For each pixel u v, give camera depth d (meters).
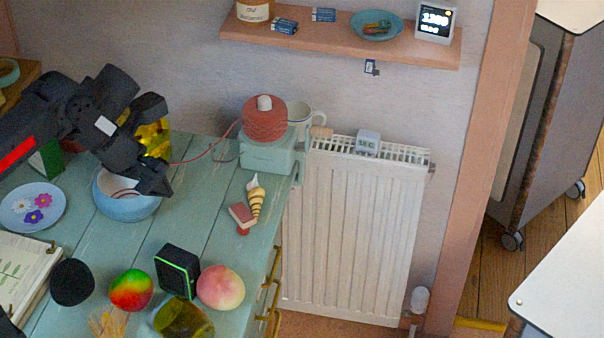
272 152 1.514
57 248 1.348
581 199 2.634
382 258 1.880
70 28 1.702
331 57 1.617
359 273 1.939
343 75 1.643
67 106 0.946
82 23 1.685
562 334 1.175
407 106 1.665
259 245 1.417
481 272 2.384
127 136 1.074
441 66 1.414
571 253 1.302
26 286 1.281
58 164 1.527
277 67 1.664
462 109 1.640
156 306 1.307
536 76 1.899
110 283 1.340
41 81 0.956
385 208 1.764
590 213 1.375
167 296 1.324
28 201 1.467
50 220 1.434
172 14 1.620
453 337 2.199
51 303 1.301
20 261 1.321
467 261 1.956
